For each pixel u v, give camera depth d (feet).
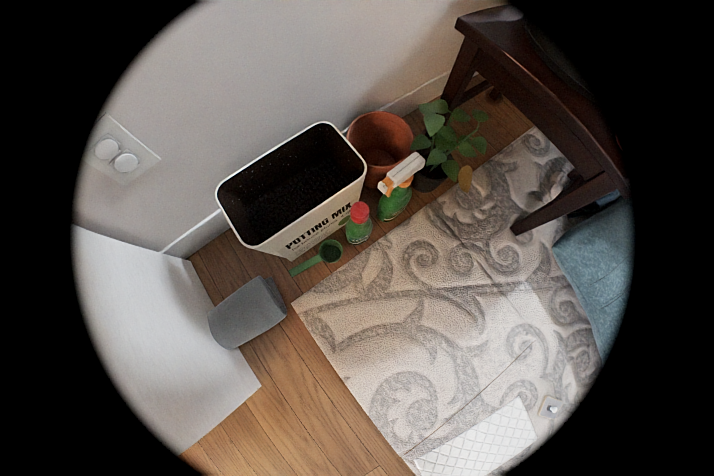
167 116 0.983
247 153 1.505
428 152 1.968
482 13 1.186
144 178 1.150
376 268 1.901
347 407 1.678
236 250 1.978
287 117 1.467
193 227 1.729
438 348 1.747
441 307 1.822
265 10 0.867
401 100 2.029
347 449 1.600
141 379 0.862
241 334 1.622
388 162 2.143
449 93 1.660
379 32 1.312
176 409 0.926
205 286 1.904
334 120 1.770
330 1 0.989
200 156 1.288
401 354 1.741
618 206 1.690
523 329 1.768
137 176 1.095
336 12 1.057
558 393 1.628
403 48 1.540
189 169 1.309
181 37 0.753
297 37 1.062
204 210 1.677
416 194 2.092
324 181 1.783
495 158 2.153
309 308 1.828
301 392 1.706
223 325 1.594
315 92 1.434
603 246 1.535
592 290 1.520
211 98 1.057
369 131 1.976
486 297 1.836
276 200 1.769
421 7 1.300
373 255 1.927
